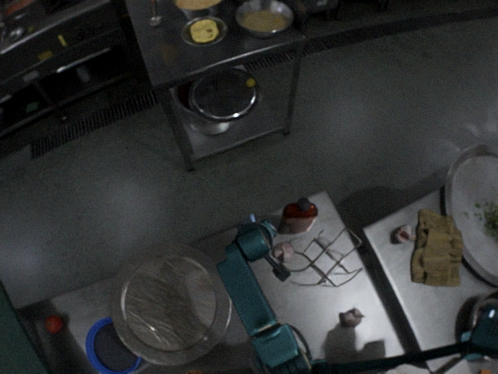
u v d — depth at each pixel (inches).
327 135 82.33
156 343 27.96
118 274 30.42
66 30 63.20
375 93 87.69
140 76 86.97
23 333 29.16
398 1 107.00
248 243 19.31
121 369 31.99
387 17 102.35
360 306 34.22
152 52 51.28
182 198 76.73
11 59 61.53
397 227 36.09
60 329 33.18
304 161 79.54
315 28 99.22
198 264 30.73
